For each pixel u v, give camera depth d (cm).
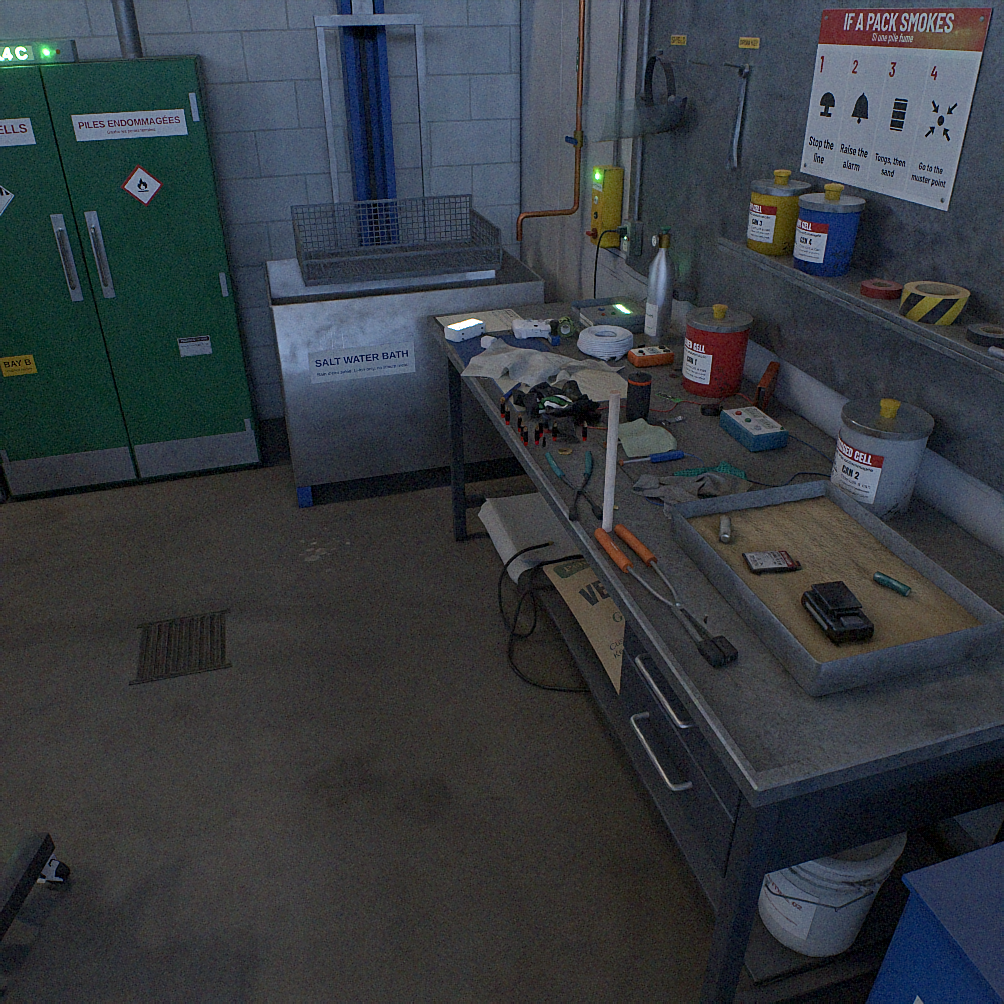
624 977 180.4
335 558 324.5
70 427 355.9
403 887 200.4
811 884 151.4
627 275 311.6
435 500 362.8
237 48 353.7
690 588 152.7
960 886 117.0
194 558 325.4
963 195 155.0
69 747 239.9
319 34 328.3
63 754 237.6
